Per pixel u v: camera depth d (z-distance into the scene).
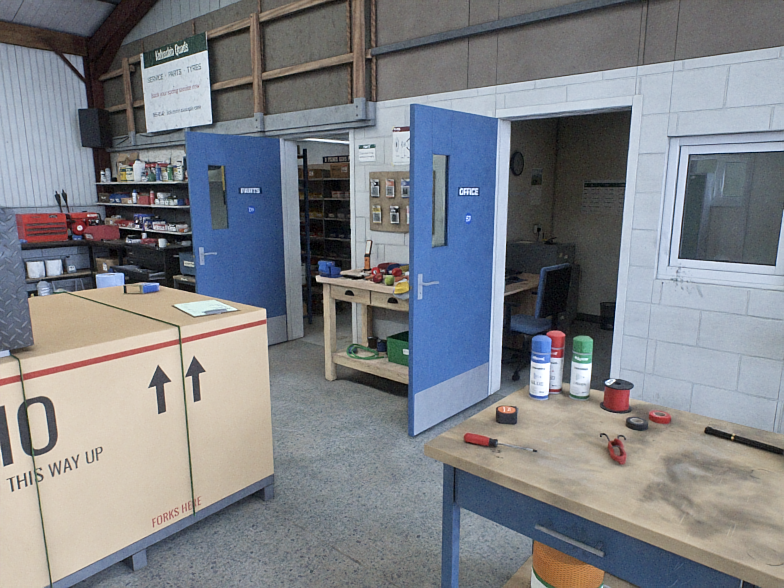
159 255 6.288
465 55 3.944
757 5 2.808
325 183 7.756
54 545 2.057
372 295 4.165
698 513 1.236
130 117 7.137
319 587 2.231
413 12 4.177
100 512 2.177
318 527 2.625
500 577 2.288
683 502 1.279
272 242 5.484
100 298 2.946
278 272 5.587
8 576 1.949
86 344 2.079
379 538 2.543
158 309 2.678
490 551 2.451
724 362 3.156
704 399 3.255
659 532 1.169
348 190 7.893
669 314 3.310
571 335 6.034
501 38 3.745
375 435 3.601
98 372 2.103
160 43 6.582
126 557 2.290
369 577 2.288
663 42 3.111
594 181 6.336
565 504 1.305
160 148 6.980
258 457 2.773
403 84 4.341
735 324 3.090
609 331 6.200
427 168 3.310
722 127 2.988
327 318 4.528
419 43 4.131
